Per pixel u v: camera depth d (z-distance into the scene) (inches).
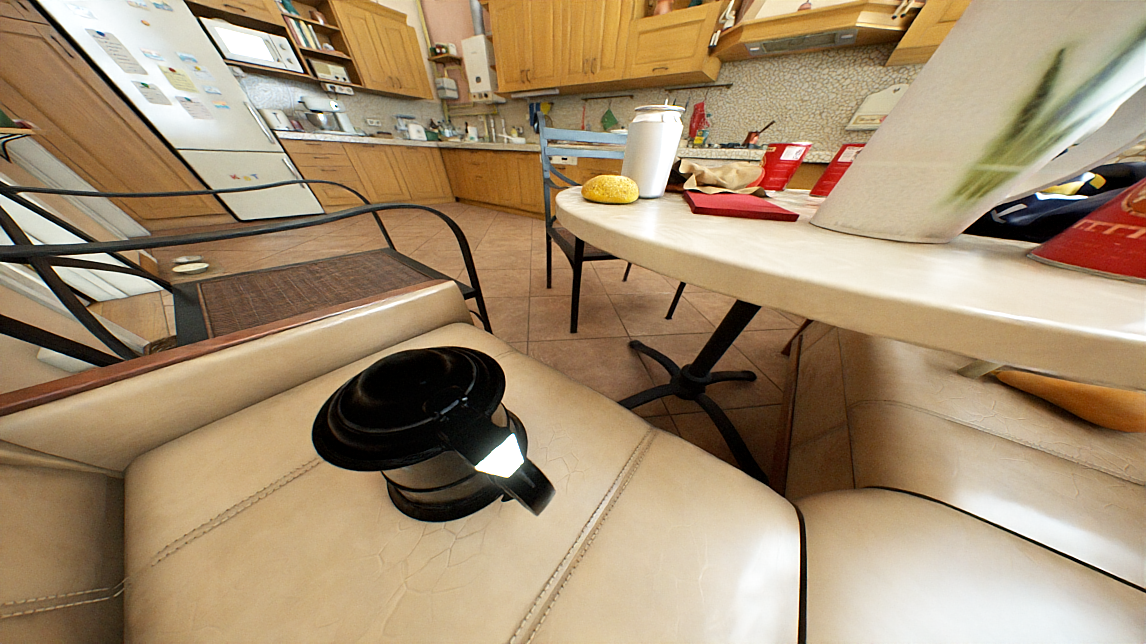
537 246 83.56
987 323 4.28
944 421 13.49
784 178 21.01
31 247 9.11
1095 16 4.93
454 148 120.62
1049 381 14.41
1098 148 7.05
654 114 11.70
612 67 76.28
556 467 10.49
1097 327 3.92
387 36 101.97
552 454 10.93
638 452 11.47
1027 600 7.78
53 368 19.99
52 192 16.71
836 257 6.41
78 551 7.79
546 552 8.31
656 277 65.59
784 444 21.86
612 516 9.24
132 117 69.07
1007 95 5.84
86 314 12.68
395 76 109.06
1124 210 5.80
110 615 7.48
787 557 8.52
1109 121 6.98
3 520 7.21
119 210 71.51
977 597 7.79
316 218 14.03
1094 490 10.59
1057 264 6.53
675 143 12.63
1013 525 9.60
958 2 43.63
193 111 74.01
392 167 116.51
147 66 66.39
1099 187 9.70
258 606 7.09
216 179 82.57
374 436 5.57
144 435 10.63
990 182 6.73
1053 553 8.93
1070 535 9.27
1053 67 5.40
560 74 85.12
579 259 33.21
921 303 4.54
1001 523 9.68
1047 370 4.37
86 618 7.03
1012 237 9.23
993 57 5.80
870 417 14.51
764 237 7.88
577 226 10.18
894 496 10.58
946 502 10.33
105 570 8.13
